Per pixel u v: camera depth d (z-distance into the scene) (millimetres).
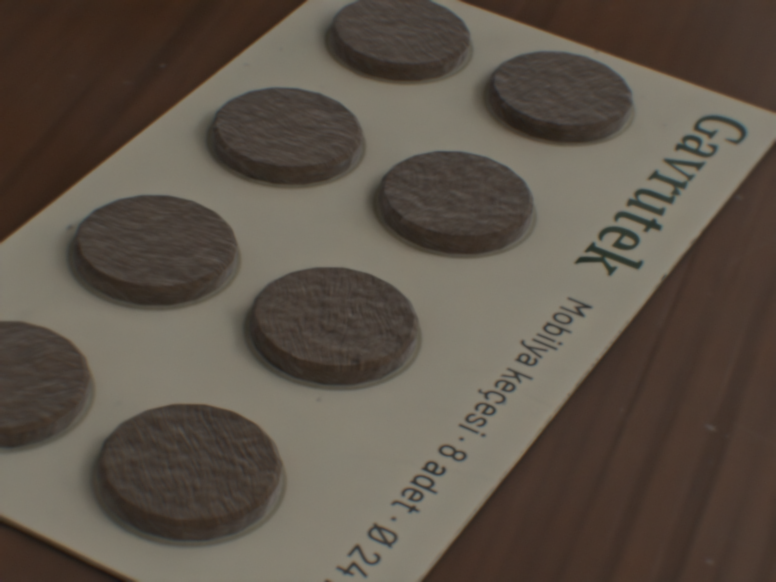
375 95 365
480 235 331
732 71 383
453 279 327
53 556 277
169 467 286
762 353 321
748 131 366
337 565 279
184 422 293
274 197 340
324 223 336
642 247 338
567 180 350
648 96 372
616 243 338
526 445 300
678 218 345
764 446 305
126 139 351
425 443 298
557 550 286
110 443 288
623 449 302
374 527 285
